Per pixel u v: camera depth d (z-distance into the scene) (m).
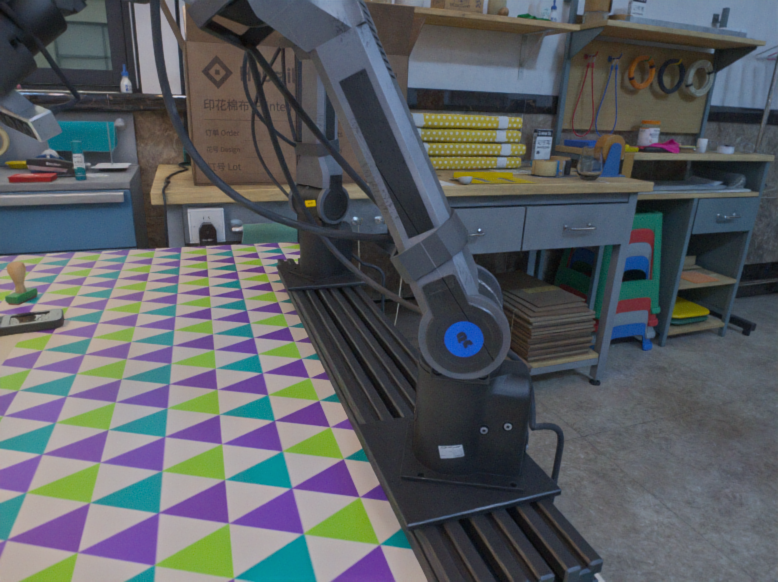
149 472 0.453
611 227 1.820
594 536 1.322
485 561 0.360
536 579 0.330
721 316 2.705
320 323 0.714
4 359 0.636
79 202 1.360
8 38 0.481
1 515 0.398
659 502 1.446
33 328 0.711
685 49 2.460
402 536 0.395
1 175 1.453
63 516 0.400
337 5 0.313
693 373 2.191
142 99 1.685
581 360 2.001
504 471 0.403
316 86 0.770
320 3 0.310
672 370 2.212
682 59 2.412
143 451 0.480
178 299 0.852
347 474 0.461
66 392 0.571
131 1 0.584
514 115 2.237
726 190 2.292
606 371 2.185
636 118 2.428
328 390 0.596
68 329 0.727
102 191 1.395
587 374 2.155
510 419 0.388
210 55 1.279
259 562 0.368
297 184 0.850
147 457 0.472
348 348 0.632
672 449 1.681
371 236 0.413
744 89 2.667
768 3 2.546
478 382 0.375
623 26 1.993
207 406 0.556
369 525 0.405
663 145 2.112
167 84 0.333
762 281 2.791
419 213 0.348
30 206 1.347
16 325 0.701
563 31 2.037
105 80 1.797
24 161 1.627
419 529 0.364
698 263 2.665
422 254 0.342
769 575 1.215
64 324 0.742
